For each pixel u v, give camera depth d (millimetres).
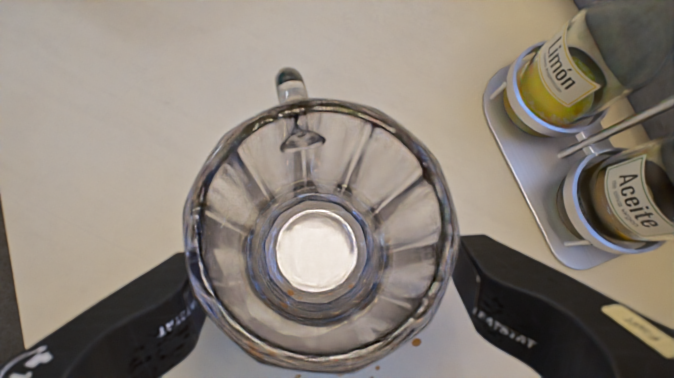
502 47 295
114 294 100
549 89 227
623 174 204
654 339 75
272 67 280
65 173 254
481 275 101
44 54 273
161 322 97
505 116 278
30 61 271
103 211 250
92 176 255
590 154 241
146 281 105
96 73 272
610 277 258
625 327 79
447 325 245
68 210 249
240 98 273
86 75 271
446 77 286
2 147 256
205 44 282
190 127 266
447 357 240
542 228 260
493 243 112
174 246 247
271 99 274
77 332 87
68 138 260
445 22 297
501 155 274
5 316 1052
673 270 261
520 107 248
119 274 241
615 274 258
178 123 266
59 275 239
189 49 280
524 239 260
